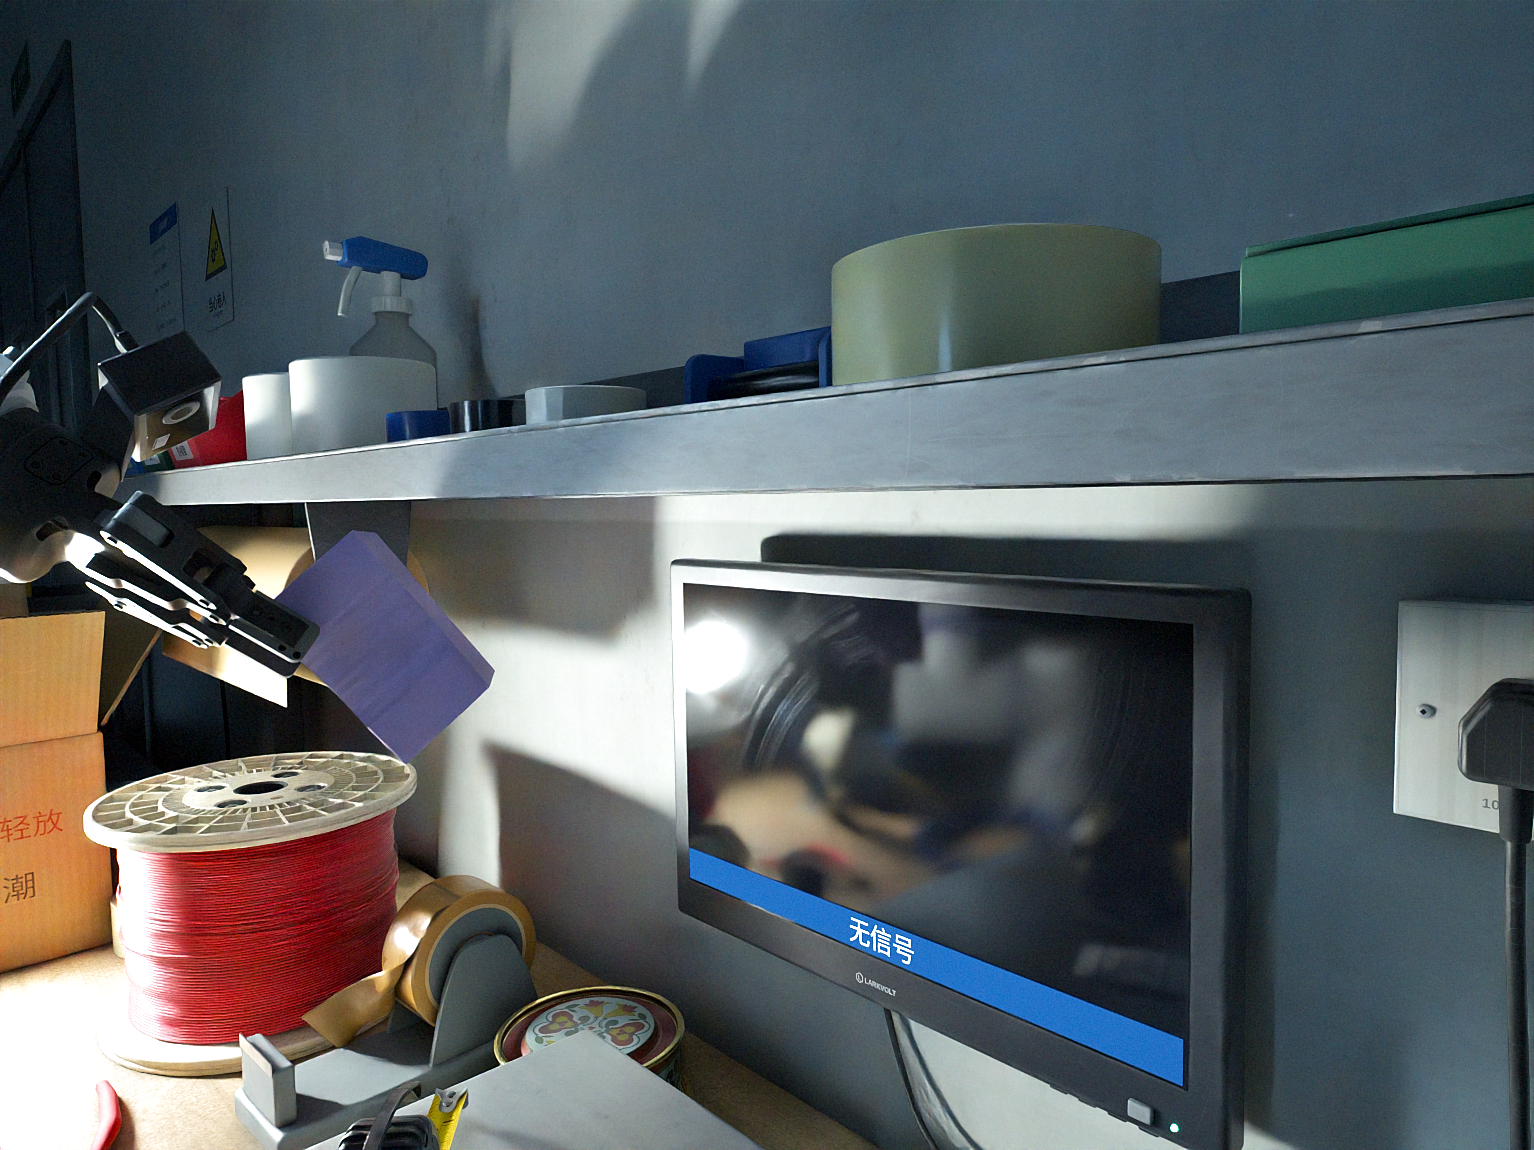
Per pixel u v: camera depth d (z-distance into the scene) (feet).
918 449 0.890
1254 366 0.678
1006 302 0.993
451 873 3.774
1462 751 1.201
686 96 2.518
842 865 2.019
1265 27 1.520
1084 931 1.628
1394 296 0.635
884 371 1.058
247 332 5.188
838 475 0.962
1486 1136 1.393
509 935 2.509
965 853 1.794
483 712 3.510
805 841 2.094
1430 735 1.300
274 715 4.563
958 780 1.796
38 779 3.051
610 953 3.001
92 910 3.161
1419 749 1.310
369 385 2.303
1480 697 1.225
